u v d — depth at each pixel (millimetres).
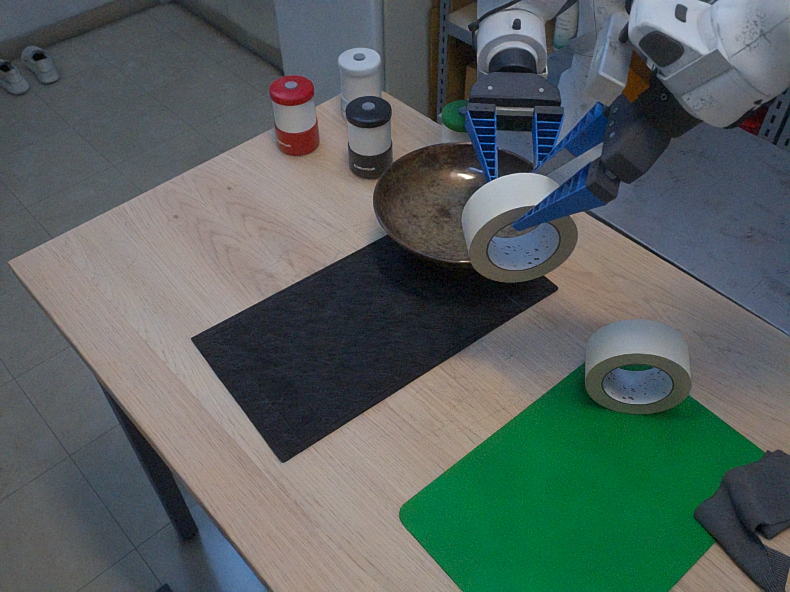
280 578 783
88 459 1896
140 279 1074
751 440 888
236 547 816
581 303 1035
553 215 720
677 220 1209
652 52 585
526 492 843
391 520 825
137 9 3446
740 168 1297
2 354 2124
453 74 2617
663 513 825
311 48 2667
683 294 1045
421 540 807
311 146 1257
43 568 1709
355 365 962
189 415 919
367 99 1175
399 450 883
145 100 2972
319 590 774
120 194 2588
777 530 804
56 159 2723
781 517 813
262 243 1121
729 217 1213
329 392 934
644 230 1194
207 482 858
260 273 1079
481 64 962
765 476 843
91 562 1717
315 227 1144
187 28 3352
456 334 995
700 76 578
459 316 1016
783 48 543
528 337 996
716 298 1039
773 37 542
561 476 856
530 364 966
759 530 813
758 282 1117
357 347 982
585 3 1196
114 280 1073
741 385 941
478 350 982
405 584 778
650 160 646
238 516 830
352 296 1042
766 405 921
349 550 802
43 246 1121
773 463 850
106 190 2603
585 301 1038
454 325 1005
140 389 945
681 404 920
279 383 944
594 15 1194
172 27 3359
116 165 2696
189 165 2693
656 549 798
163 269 1087
